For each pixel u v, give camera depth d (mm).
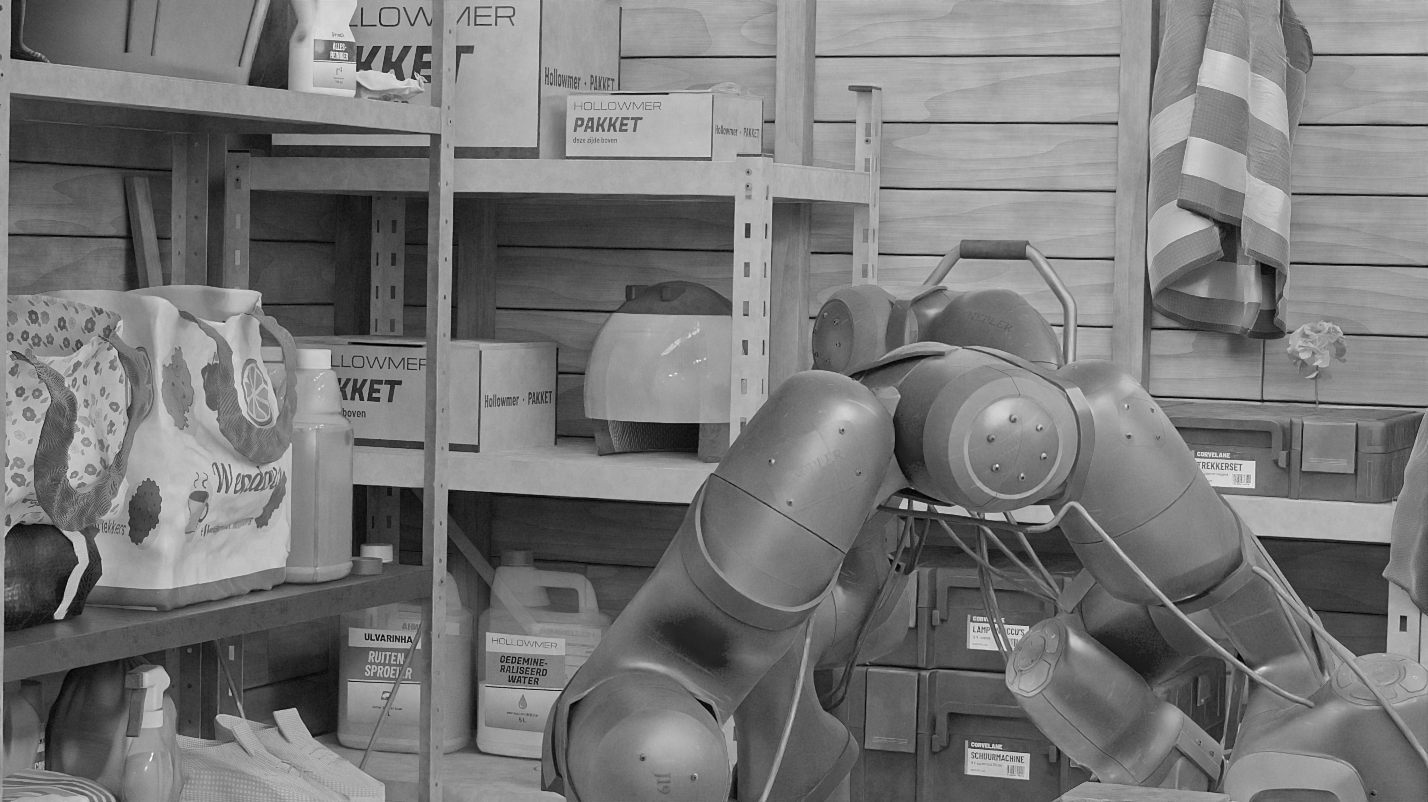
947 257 3963
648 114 3977
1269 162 3901
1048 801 3774
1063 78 4224
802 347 4360
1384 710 2177
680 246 4457
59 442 3143
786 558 2069
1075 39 4215
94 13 3292
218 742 3919
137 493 3460
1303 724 2222
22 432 3191
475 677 4562
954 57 4287
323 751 3973
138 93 3297
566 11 4117
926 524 2894
